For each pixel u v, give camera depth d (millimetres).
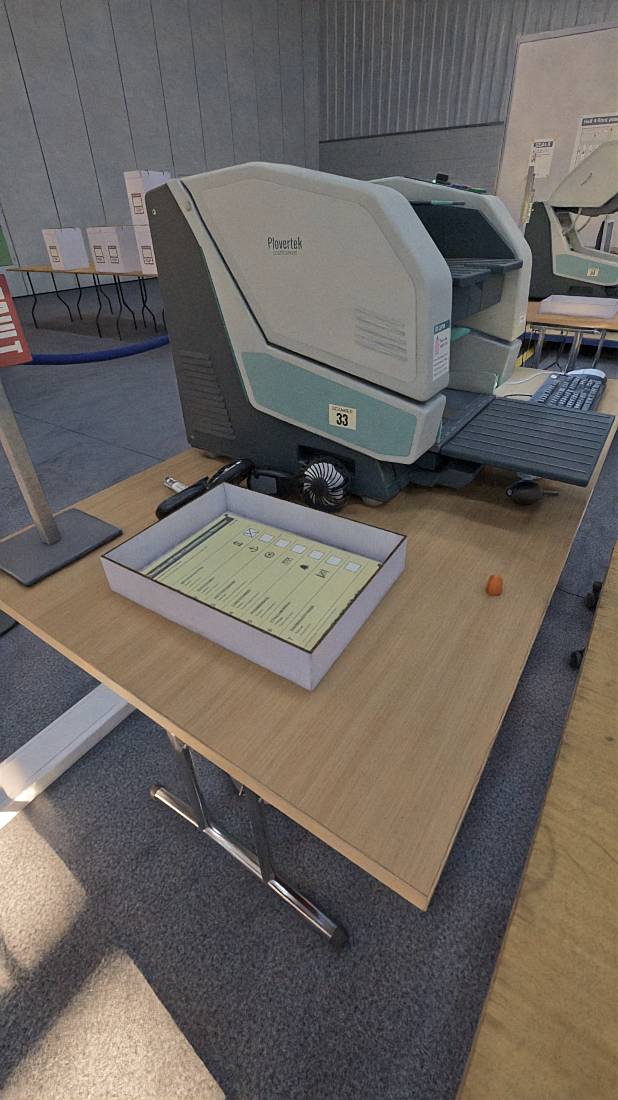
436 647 575
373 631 600
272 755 464
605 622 555
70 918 951
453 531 783
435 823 408
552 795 392
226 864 1030
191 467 1006
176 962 891
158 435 3097
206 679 543
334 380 742
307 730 486
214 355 866
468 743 470
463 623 608
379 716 498
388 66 12934
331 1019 821
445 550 739
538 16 10853
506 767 1197
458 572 694
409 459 735
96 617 632
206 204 717
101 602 657
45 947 912
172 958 896
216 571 685
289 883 950
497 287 899
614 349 4754
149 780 1190
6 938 924
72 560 730
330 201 613
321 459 796
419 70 12599
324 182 607
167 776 1198
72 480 2588
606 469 2554
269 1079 762
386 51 12819
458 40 11881
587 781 401
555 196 2453
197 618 583
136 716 1346
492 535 771
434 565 709
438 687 527
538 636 1564
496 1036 275
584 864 349
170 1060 782
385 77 13125
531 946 310
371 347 678
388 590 663
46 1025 819
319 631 581
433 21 11939
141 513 854
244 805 1135
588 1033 275
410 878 374
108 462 2770
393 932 923
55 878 1012
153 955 901
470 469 831
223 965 887
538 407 966
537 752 1228
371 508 850
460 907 954
